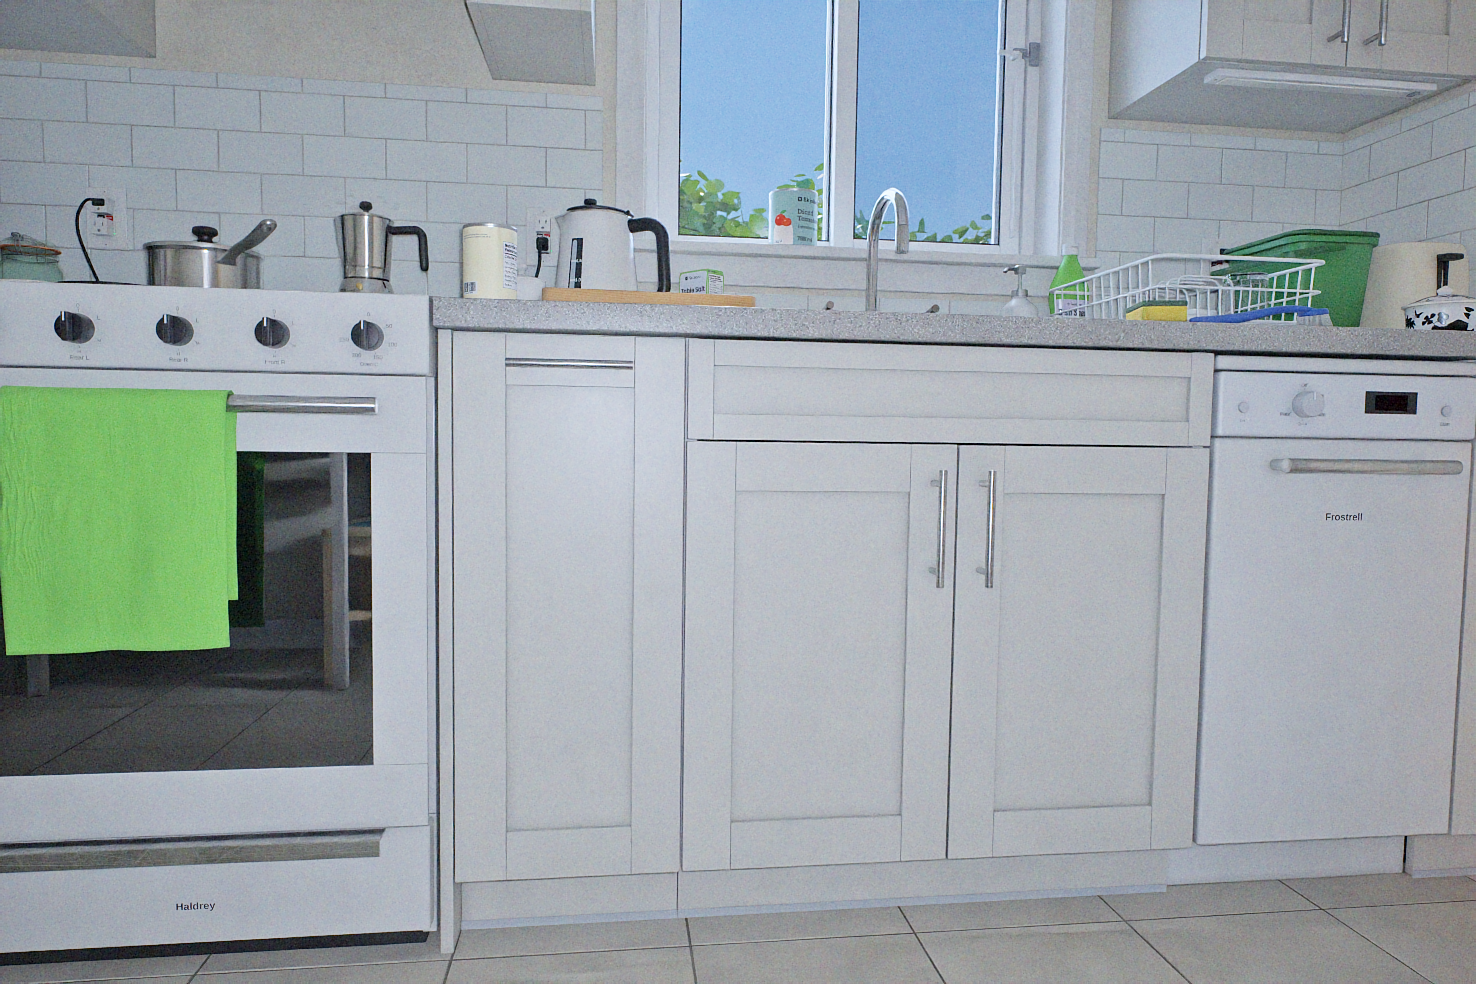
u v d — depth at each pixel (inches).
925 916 56.08
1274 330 54.24
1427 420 56.88
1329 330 54.70
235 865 48.47
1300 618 56.74
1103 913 56.76
